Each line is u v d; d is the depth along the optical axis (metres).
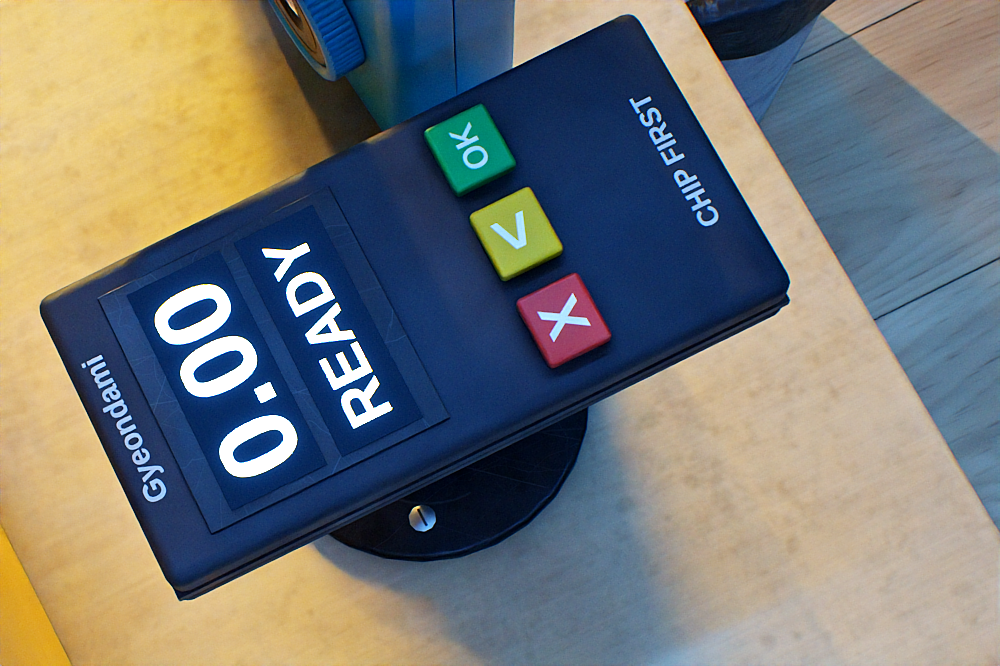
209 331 0.520
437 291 0.517
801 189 1.410
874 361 0.612
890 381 0.610
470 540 0.608
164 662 0.615
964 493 0.600
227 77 0.656
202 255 0.525
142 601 0.620
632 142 0.520
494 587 0.609
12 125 0.660
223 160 0.650
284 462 0.510
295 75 0.654
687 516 0.608
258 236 0.524
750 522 0.605
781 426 0.611
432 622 0.609
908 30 1.428
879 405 0.609
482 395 0.509
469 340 0.513
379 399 0.511
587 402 0.524
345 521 0.526
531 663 0.603
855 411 0.610
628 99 0.523
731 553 0.604
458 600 0.609
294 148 0.648
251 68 0.656
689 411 0.615
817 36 1.434
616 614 0.603
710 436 0.613
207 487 0.511
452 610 0.609
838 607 0.597
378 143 0.528
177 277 0.524
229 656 0.613
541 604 0.606
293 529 0.509
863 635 0.594
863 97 1.420
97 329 0.524
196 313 0.521
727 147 0.633
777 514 0.605
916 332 1.379
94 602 0.621
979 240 1.388
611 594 0.605
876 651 0.593
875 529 0.601
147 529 0.512
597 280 0.513
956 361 1.371
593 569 0.607
